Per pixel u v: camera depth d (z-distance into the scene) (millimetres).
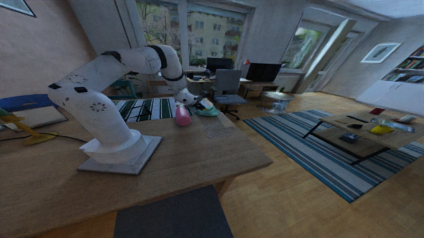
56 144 411
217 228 403
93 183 294
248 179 954
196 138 479
